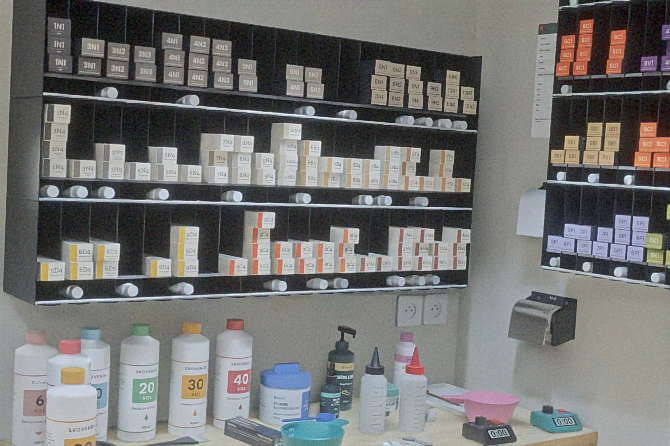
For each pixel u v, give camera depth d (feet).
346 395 7.628
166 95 6.517
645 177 6.568
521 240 8.106
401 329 8.343
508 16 8.247
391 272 7.811
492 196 8.383
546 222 7.116
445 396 7.455
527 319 7.663
